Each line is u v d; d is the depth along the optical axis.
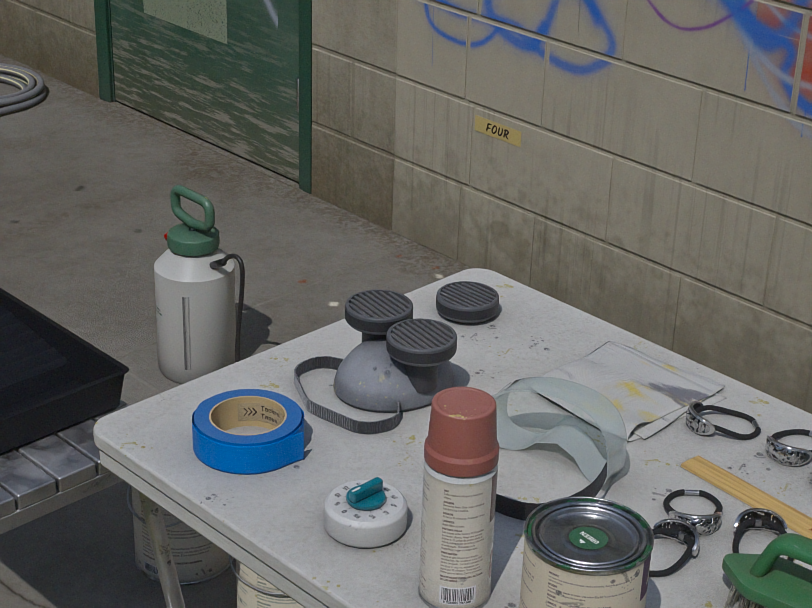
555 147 3.507
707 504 1.614
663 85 3.242
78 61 4.805
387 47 3.803
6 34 5.064
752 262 3.213
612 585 1.311
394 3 3.740
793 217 3.109
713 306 3.319
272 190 4.198
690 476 1.659
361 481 1.579
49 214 4.022
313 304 3.621
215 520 1.577
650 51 3.241
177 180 4.240
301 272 3.766
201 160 4.369
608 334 1.934
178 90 4.502
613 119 3.364
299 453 1.660
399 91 3.817
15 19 4.998
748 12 3.044
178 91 4.504
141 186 4.197
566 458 1.683
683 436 1.729
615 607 1.323
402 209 3.937
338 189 4.094
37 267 3.751
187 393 1.781
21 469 2.076
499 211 3.693
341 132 4.021
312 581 1.485
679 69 3.202
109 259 3.800
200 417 1.667
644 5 3.217
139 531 2.679
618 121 3.356
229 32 4.254
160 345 3.280
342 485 1.572
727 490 1.632
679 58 3.194
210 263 3.190
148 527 2.251
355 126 3.973
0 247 3.842
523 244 3.668
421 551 1.446
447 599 1.439
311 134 4.113
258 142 4.306
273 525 1.560
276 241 3.916
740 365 3.314
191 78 4.440
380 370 1.752
